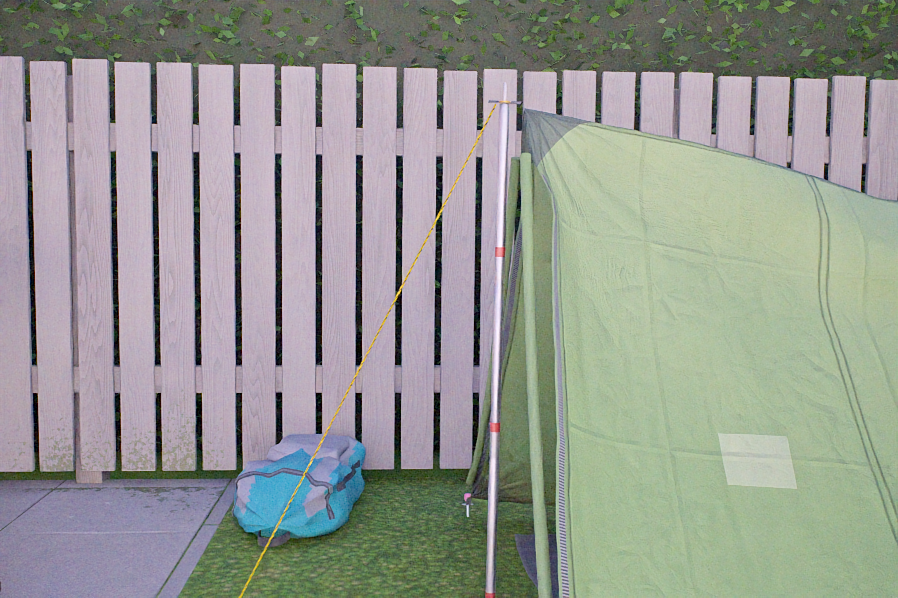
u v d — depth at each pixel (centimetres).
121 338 257.7
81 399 258.4
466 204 261.2
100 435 259.6
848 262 166.5
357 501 250.7
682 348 151.9
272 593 186.5
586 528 128.4
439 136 261.1
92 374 258.1
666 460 140.5
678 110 264.7
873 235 169.1
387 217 259.9
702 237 163.8
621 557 128.8
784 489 142.2
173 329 258.5
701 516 136.3
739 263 164.1
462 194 260.9
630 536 131.2
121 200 254.7
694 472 140.6
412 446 265.8
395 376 265.8
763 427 147.3
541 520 131.4
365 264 260.6
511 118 260.1
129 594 185.1
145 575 195.4
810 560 135.2
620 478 136.3
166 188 255.2
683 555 131.7
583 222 158.9
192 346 259.2
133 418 259.7
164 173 254.9
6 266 254.1
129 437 260.1
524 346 194.2
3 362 256.1
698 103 263.4
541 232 175.8
